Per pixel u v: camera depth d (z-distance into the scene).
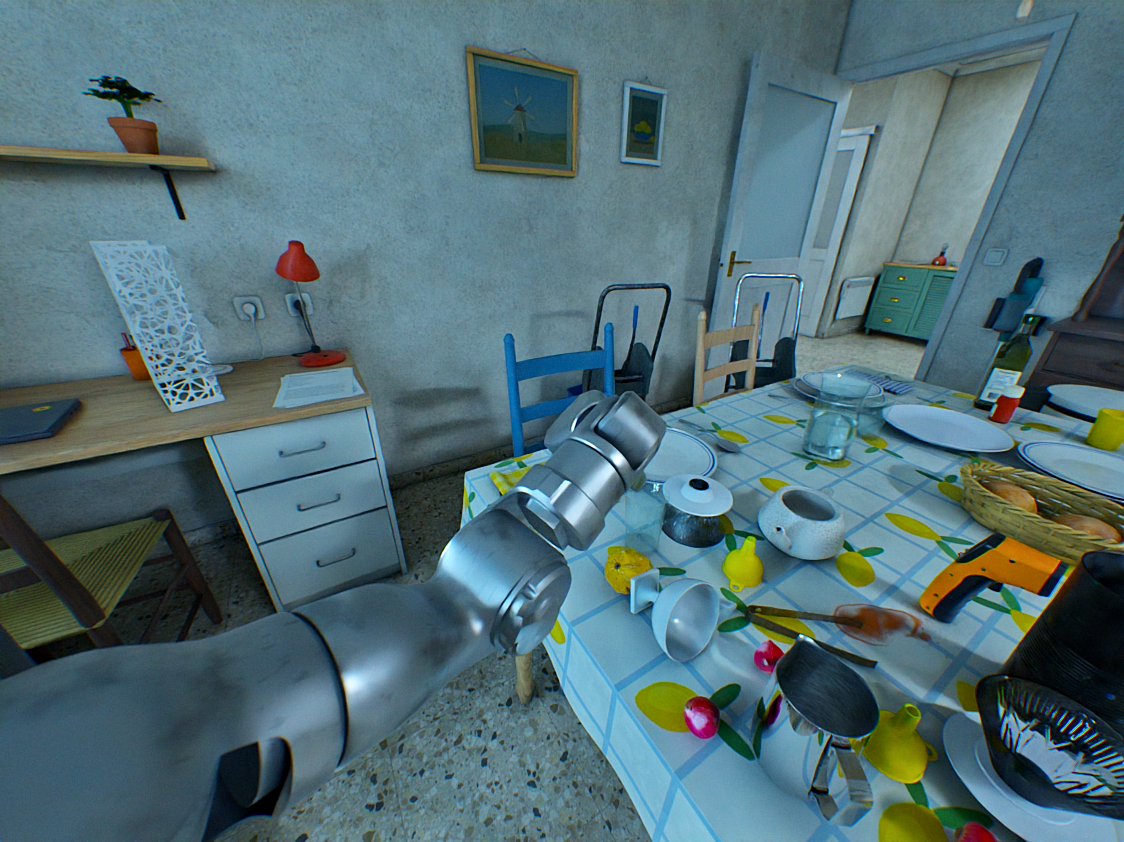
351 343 1.753
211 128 1.308
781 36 2.304
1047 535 0.676
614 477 0.285
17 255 1.203
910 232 4.902
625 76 1.933
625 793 1.008
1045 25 1.894
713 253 2.662
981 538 0.730
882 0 2.358
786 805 0.392
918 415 1.170
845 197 4.399
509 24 1.618
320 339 1.688
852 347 4.650
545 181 1.923
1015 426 1.141
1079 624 0.396
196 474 1.640
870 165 4.196
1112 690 0.383
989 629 0.566
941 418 1.153
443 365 2.002
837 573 0.652
